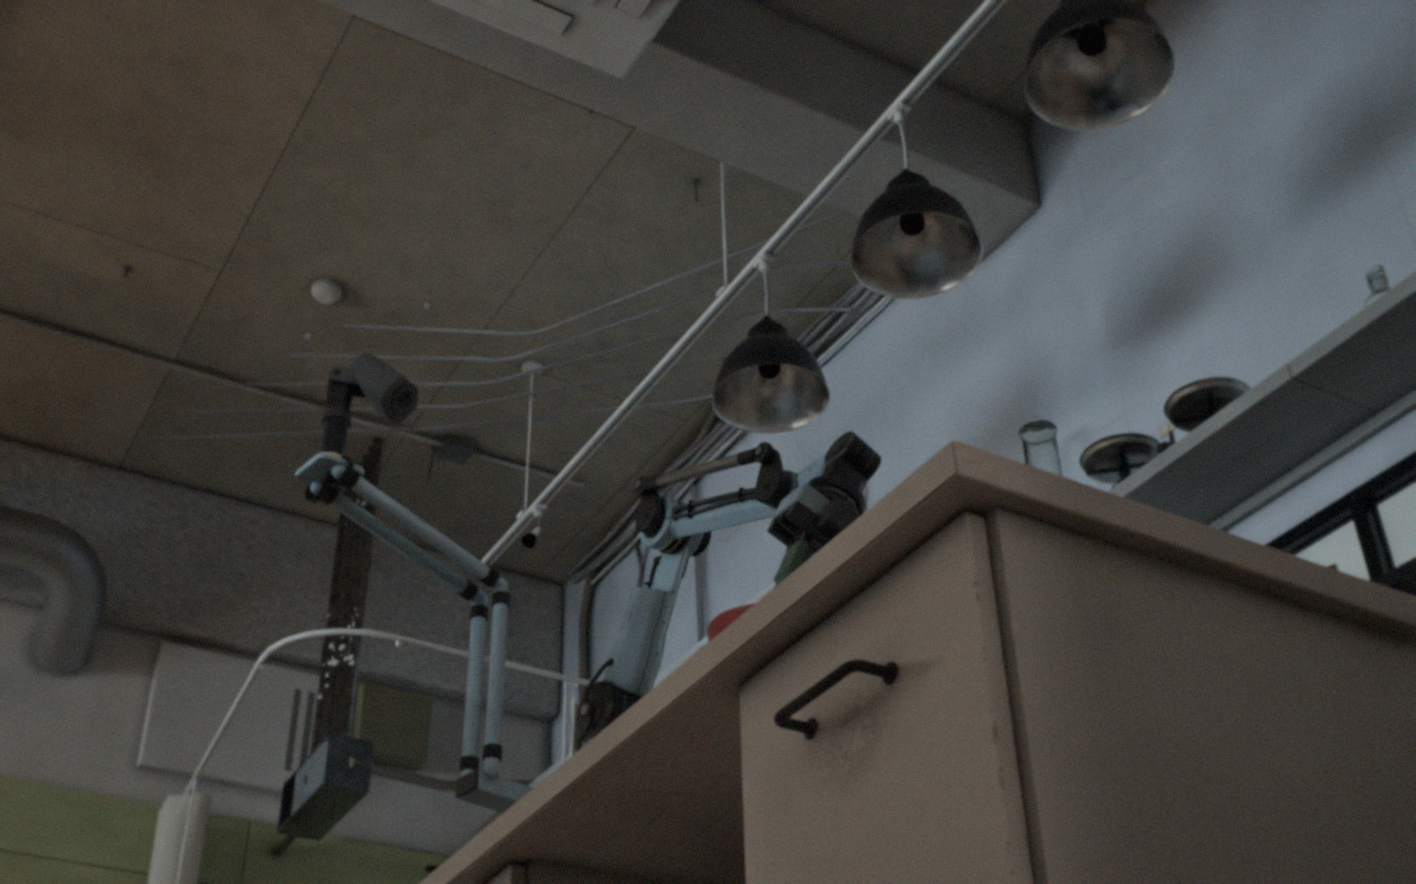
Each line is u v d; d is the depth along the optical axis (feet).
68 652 19.940
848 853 4.112
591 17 13.365
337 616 20.392
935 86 16.369
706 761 5.289
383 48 15.936
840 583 4.385
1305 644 4.441
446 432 21.131
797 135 15.393
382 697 21.778
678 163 17.282
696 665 4.873
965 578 4.000
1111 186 15.351
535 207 17.780
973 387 16.425
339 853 20.755
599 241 18.242
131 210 17.695
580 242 18.249
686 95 14.959
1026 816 3.669
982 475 4.013
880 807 4.047
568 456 21.624
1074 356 15.133
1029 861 3.598
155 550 21.270
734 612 5.323
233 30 15.719
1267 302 13.139
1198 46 14.795
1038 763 3.710
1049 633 3.947
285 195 17.555
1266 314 13.112
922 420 17.074
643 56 14.574
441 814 21.798
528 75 14.727
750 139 15.423
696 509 6.766
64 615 19.734
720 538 20.335
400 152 17.072
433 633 22.743
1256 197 13.587
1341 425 11.877
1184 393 12.537
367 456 21.494
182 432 21.017
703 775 5.378
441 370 20.076
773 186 17.590
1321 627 4.517
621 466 21.837
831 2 15.586
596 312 19.238
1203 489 12.528
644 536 6.995
